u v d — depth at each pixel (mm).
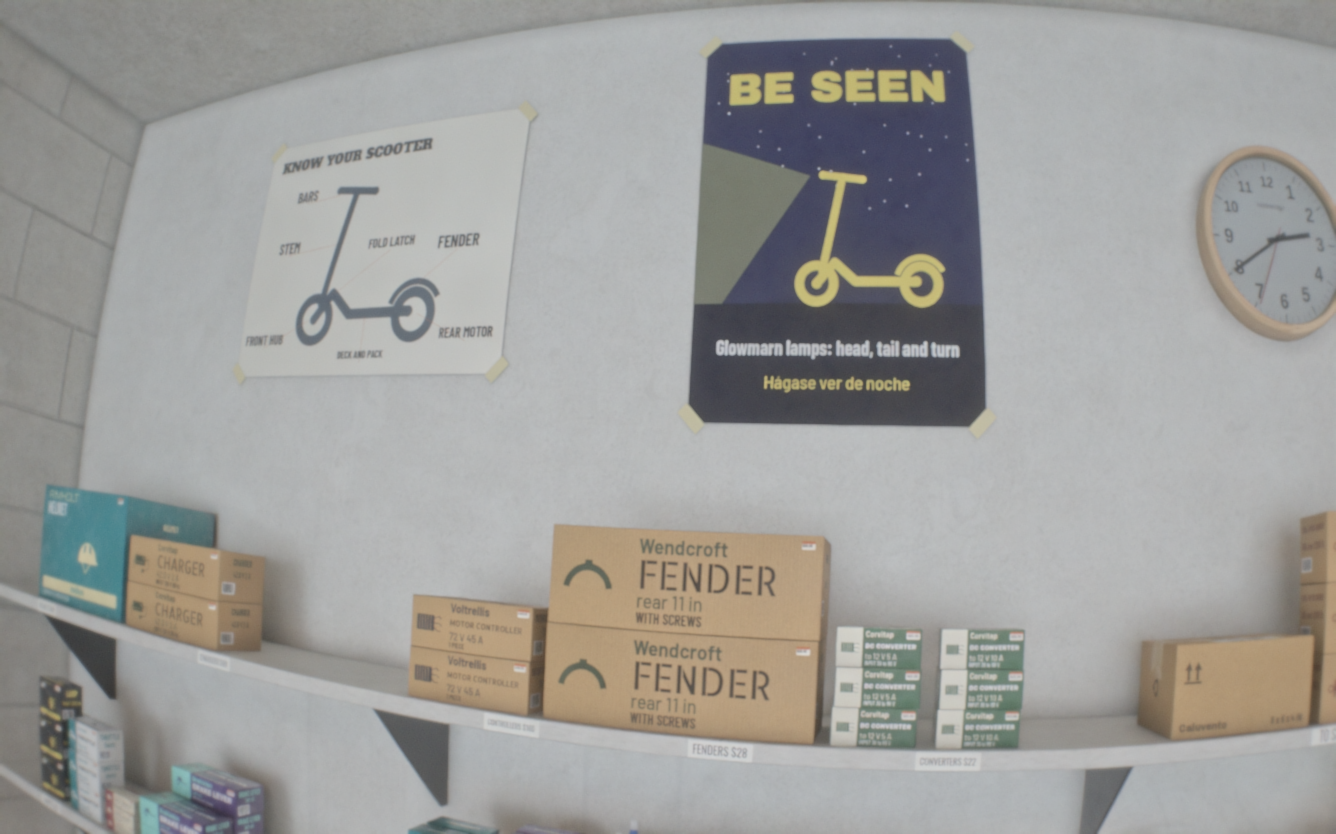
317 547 1408
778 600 969
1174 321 1171
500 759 1273
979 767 871
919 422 1230
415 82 1543
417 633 1054
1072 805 1083
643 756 1230
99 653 1431
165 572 1169
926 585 1190
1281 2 1109
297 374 1477
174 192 1664
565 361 1365
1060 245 1231
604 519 1306
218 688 1410
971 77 1308
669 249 1362
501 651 1028
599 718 989
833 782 1166
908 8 1353
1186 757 817
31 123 1361
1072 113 1261
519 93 1481
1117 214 1219
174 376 1561
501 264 1419
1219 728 828
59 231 1497
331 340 1472
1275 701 815
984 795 1116
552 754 1258
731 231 1342
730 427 1290
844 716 932
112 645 1474
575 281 1387
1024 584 1159
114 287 1664
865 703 928
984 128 1288
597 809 1228
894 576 1202
